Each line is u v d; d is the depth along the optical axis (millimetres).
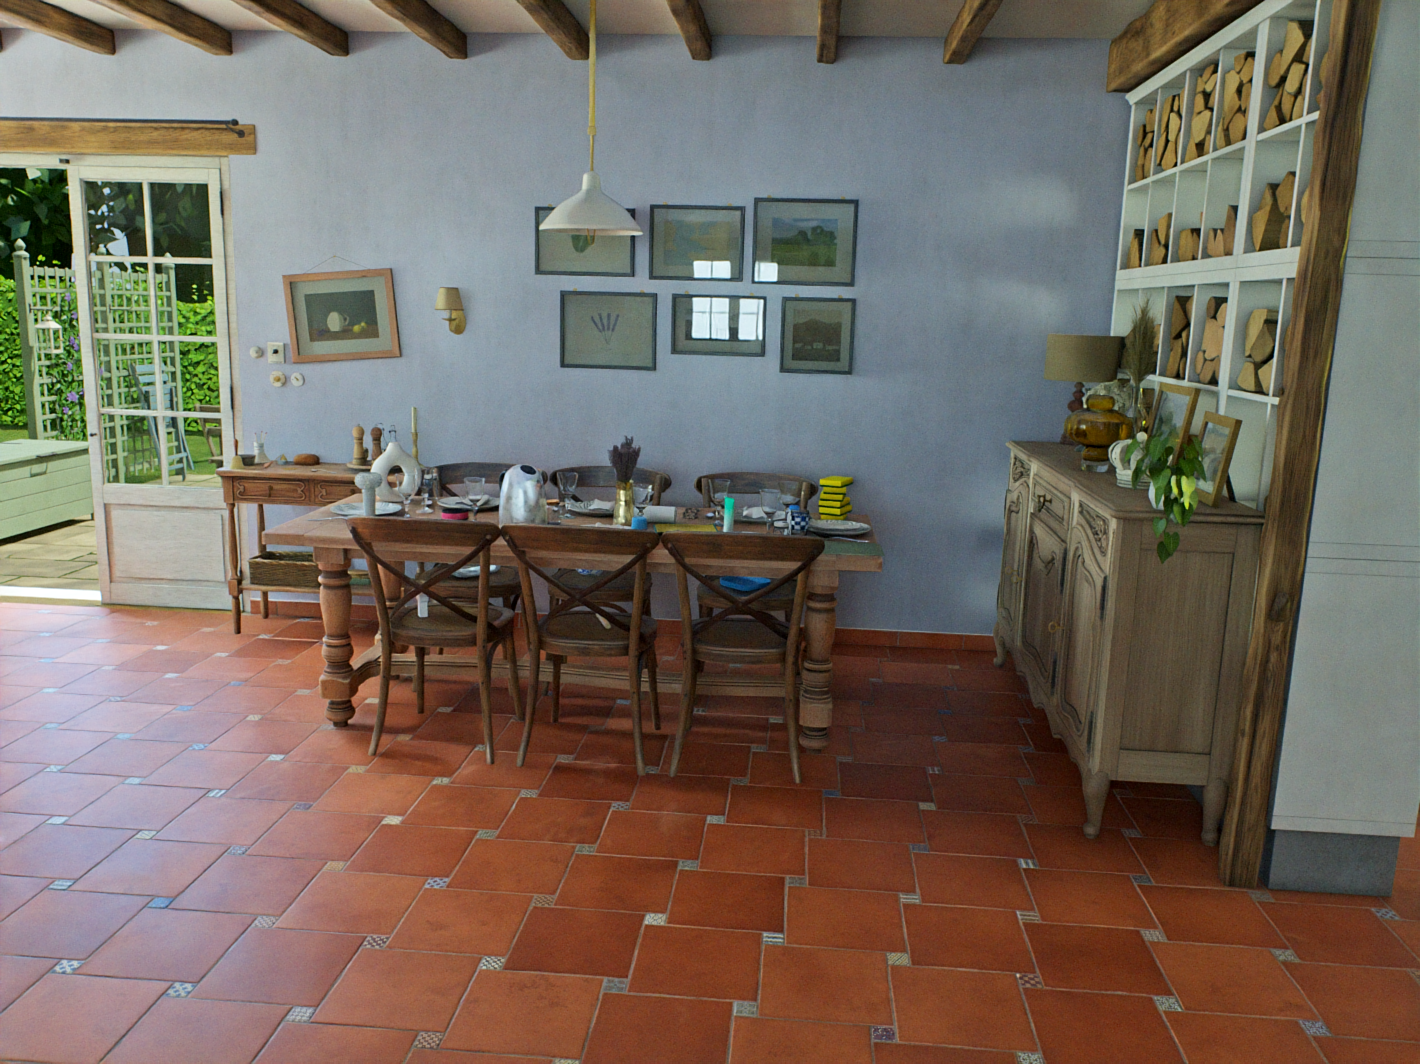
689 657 3965
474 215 5418
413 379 5592
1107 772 3563
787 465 5520
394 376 5597
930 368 5377
